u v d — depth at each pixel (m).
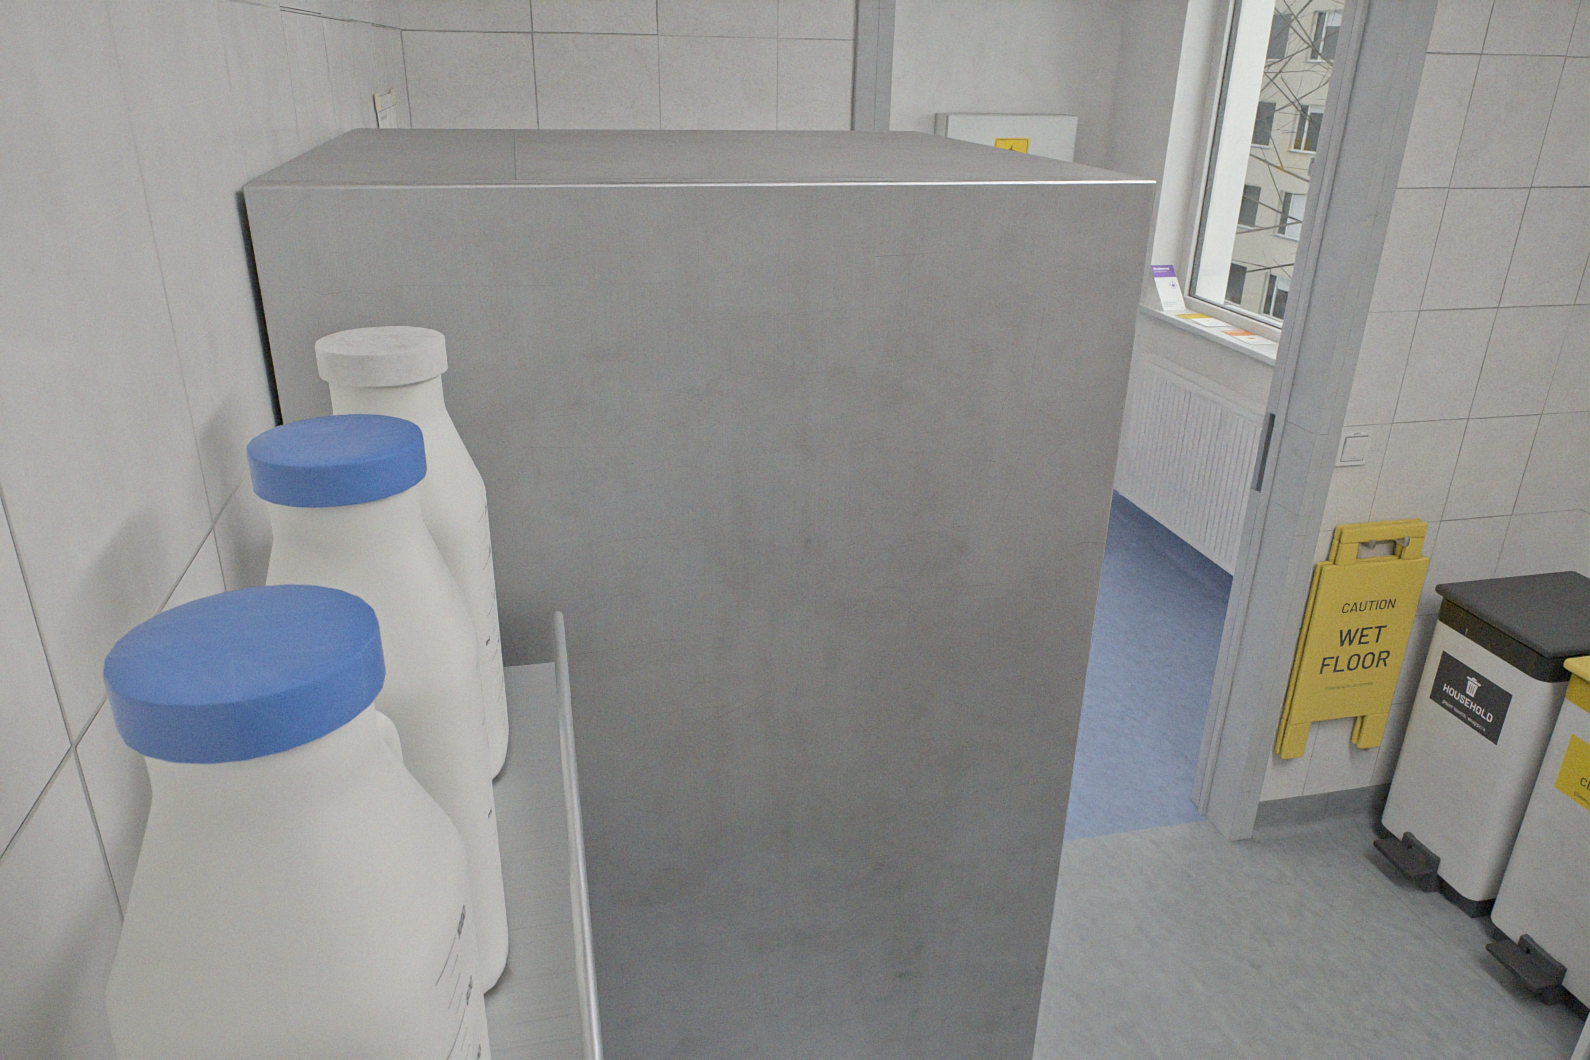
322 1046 0.274
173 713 0.251
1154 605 4.035
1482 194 2.268
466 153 0.868
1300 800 2.836
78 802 0.383
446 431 0.578
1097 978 2.390
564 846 0.590
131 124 0.487
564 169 0.766
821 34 1.856
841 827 0.937
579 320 0.722
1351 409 2.401
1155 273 4.419
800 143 1.031
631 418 0.756
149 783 0.450
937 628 0.880
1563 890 2.295
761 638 0.847
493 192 0.680
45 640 0.368
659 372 0.748
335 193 0.660
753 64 1.850
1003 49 4.442
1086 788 3.013
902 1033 1.051
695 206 0.711
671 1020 0.978
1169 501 4.246
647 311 0.730
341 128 1.066
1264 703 2.660
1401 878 2.702
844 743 0.903
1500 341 2.421
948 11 4.337
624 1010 0.961
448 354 0.711
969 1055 1.085
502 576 0.779
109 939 0.400
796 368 0.769
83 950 0.379
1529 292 2.389
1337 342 2.310
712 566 0.814
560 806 0.621
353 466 0.397
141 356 0.477
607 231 0.704
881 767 0.922
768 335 0.755
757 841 0.922
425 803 0.320
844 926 0.981
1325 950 2.478
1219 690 2.809
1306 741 2.696
